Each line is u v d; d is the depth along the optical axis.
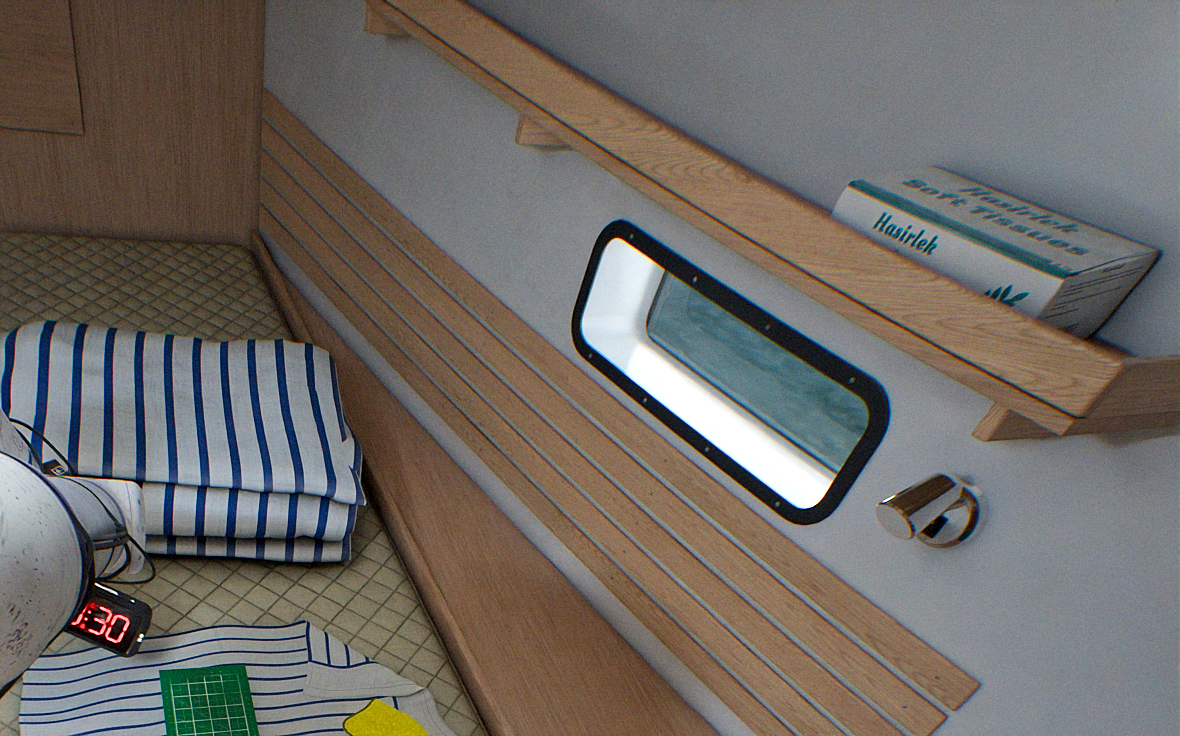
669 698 1.508
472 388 1.794
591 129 1.203
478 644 1.547
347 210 2.023
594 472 1.548
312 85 2.038
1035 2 0.935
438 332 1.838
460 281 1.736
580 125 1.217
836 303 0.981
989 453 1.038
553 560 1.715
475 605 1.613
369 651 1.493
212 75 2.198
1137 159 0.896
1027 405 0.861
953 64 0.995
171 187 2.340
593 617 1.624
